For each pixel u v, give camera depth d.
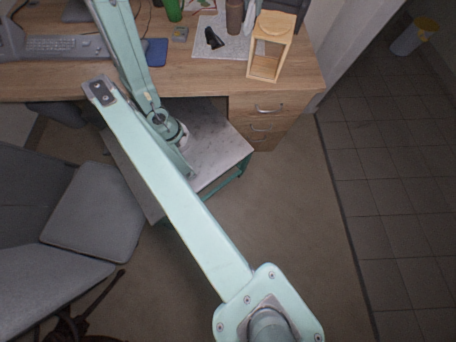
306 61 0.634
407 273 1.003
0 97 0.565
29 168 0.897
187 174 0.505
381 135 1.357
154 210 0.598
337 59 0.941
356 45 0.842
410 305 0.946
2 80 0.593
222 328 0.095
